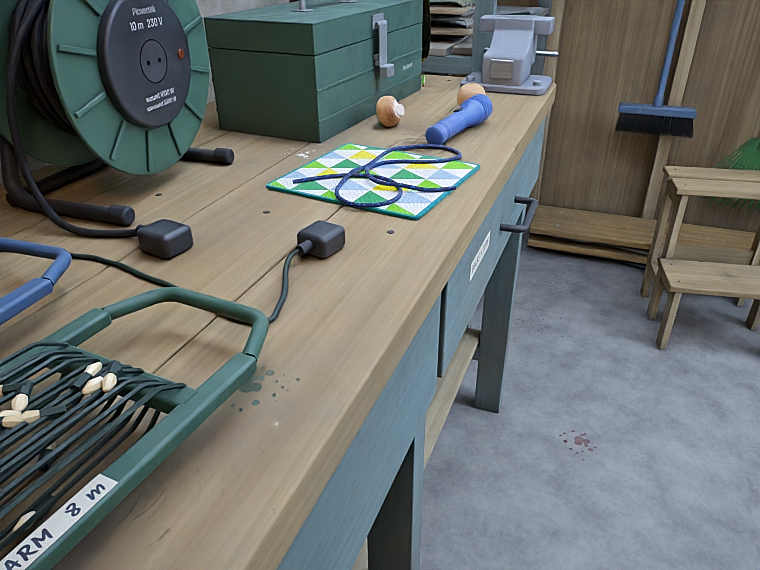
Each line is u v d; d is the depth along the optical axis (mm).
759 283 1778
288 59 855
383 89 1053
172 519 322
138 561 301
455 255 626
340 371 431
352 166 798
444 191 718
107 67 603
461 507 1382
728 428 1594
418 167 792
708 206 2453
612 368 1818
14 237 627
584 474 1463
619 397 1704
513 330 1995
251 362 382
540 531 1325
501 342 1532
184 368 435
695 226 2399
